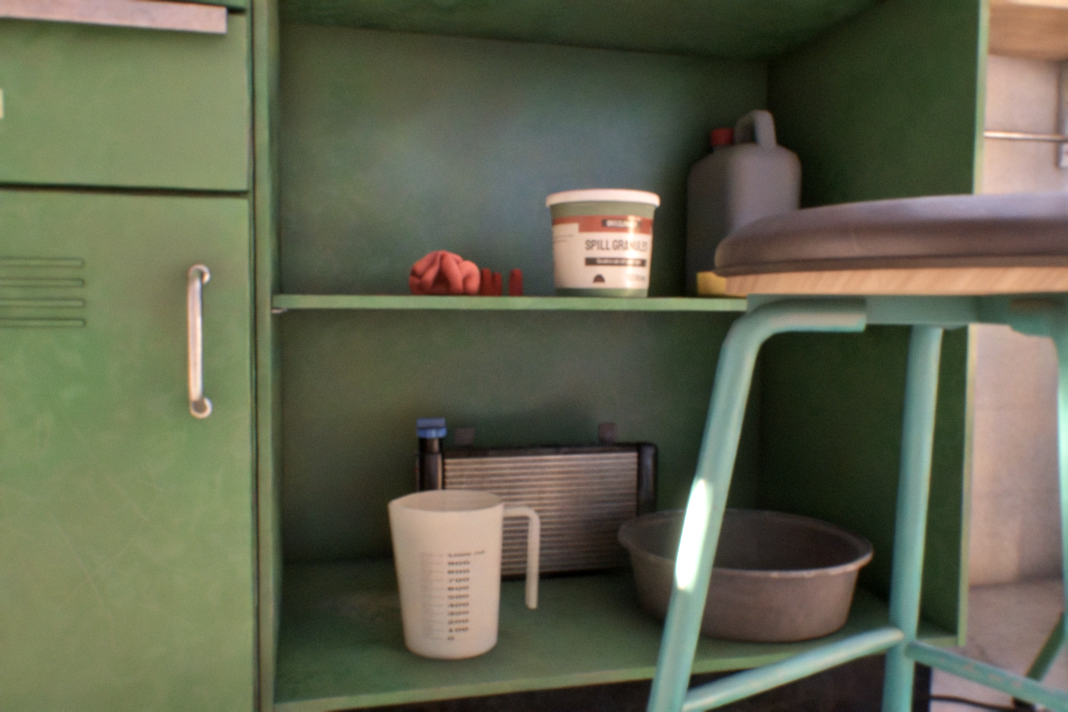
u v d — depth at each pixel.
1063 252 0.384
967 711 1.036
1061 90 1.489
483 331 1.270
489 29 1.201
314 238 1.205
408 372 1.247
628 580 1.157
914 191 1.031
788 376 1.302
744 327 0.556
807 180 1.249
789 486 1.302
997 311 0.501
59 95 0.704
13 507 0.713
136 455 0.734
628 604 1.064
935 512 1.001
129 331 0.727
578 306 0.862
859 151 1.132
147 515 0.738
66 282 0.711
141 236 0.725
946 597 0.985
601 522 1.174
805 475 1.260
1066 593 0.388
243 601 0.761
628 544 1.011
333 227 1.210
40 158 0.704
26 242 0.705
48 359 0.713
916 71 1.026
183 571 0.748
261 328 0.771
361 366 1.230
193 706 0.756
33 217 0.705
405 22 1.174
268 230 0.769
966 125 0.950
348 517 1.238
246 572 0.761
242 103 0.738
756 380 1.380
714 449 0.563
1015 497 1.522
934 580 1.003
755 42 1.251
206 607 0.754
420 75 1.227
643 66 1.306
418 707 0.876
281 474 1.119
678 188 1.330
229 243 0.742
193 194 0.752
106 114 0.713
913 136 1.032
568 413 1.308
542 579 1.157
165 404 0.737
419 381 1.251
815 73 1.228
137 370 0.730
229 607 0.759
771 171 1.172
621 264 0.876
